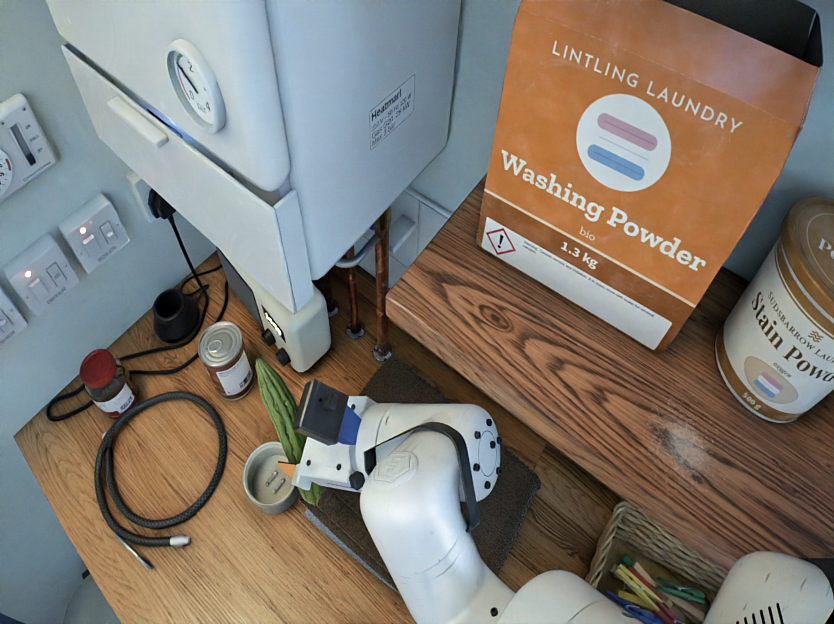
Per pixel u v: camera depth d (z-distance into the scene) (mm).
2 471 791
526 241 419
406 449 394
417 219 736
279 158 354
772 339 321
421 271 446
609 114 311
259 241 422
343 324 940
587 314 418
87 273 769
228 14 275
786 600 169
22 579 917
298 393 854
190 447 791
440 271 446
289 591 666
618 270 373
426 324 412
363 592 667
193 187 465
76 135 696
